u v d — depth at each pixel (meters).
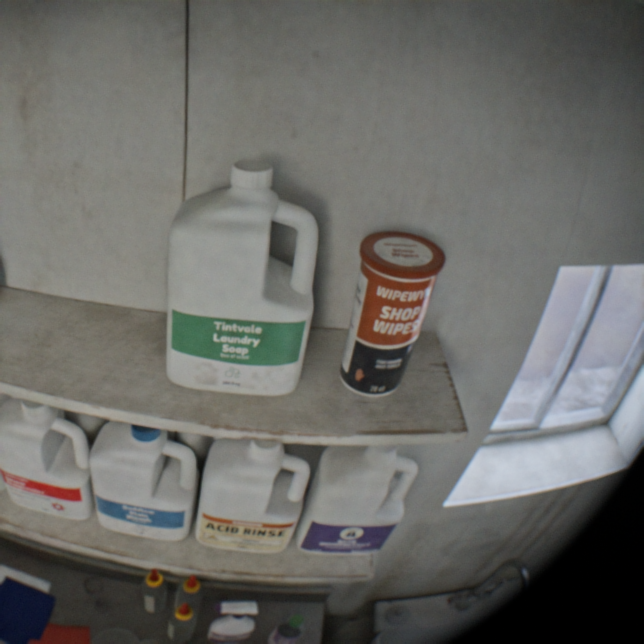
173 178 0.675
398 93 0.575
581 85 0.500
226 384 0.555
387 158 0.601
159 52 0.631
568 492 0.677
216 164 0.656
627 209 0.518
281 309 0.515
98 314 0.727
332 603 0.942
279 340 0.524
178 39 0.621
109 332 0.685
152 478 0.638
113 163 0.688
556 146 0.533
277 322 0.518
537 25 0.499
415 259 0.498
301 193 0.640
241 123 0.633
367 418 0.499
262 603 0.931
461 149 0.573
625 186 0.511
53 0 0.642
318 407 0.528
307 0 0.571
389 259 0.502
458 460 0.709
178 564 0.641
